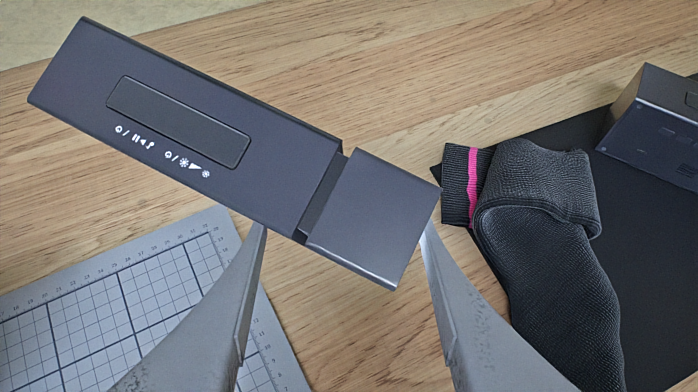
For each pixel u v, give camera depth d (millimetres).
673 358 298
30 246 327
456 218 341
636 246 342
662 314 314
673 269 333
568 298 298
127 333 294
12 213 341
